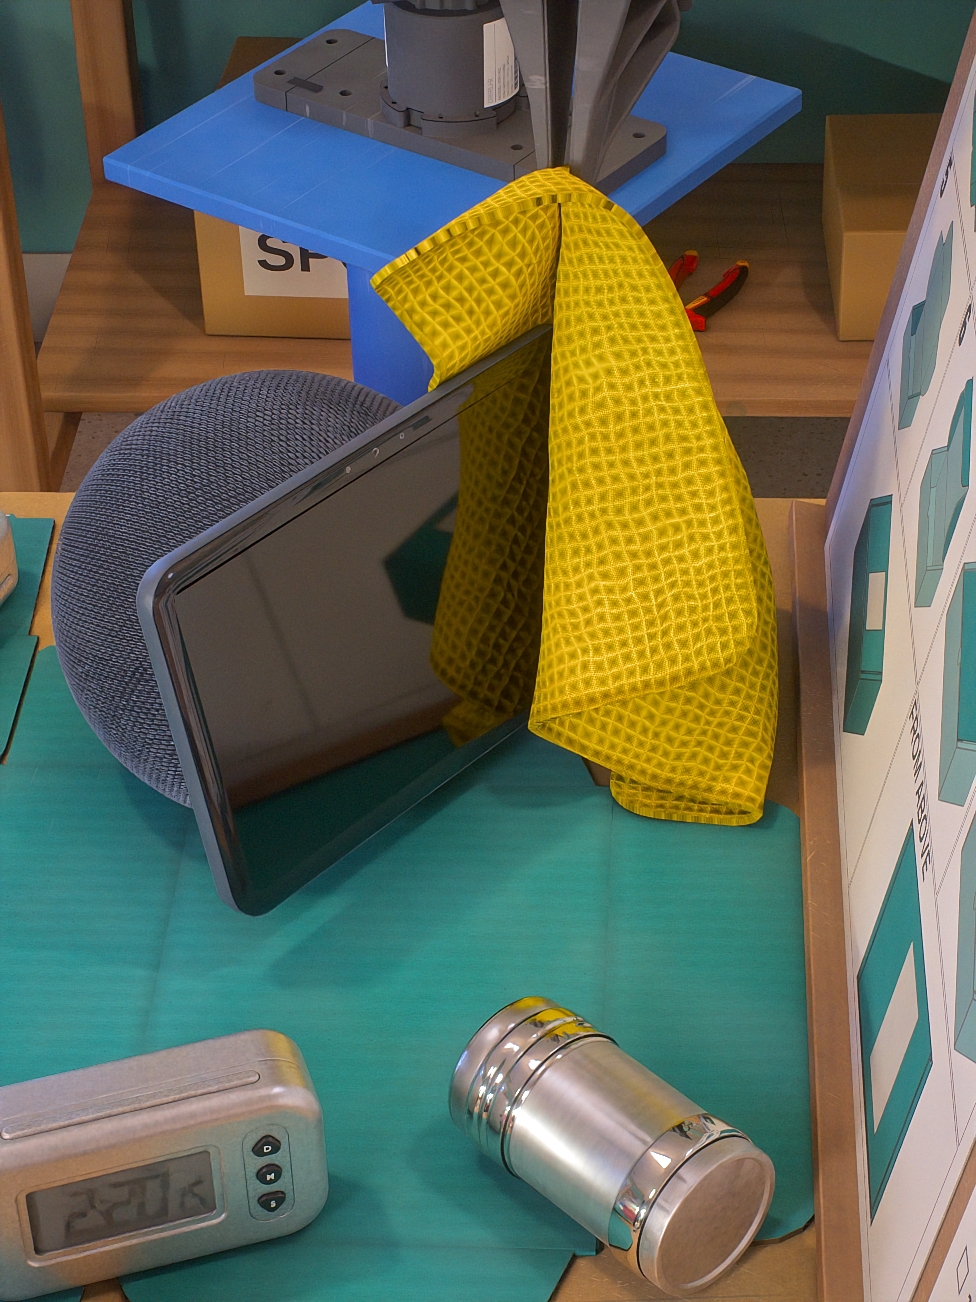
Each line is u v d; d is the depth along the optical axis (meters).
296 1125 0.905
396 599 1.037
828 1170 0.940
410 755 1.056
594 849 1.077
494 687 1.081
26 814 1.101
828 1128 0.954
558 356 1.058
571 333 1.052
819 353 2.451
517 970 1.028
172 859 1.079
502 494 1.065
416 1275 0.923
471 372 1.047
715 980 1.022
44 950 1.043
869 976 0.976
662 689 1.064
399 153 1.431
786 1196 0.944
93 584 1.041
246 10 2.719
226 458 1.028
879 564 1.085
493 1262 0.926
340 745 1.030
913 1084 0.888
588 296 1.044
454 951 1.037
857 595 1.117
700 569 1.061
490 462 1.058
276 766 1.010
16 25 2.740
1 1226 0.893
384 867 1.072
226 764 0.993
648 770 1.094
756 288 2.535
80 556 1.048
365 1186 0.952
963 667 0.922
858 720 1.072
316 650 1.013
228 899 1.009
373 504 1.020
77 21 2.619
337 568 1.013
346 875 1.070
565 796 1.101
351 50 1.497
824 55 2.714
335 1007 1.017
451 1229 0.937
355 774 1.038
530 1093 0.920
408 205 1.391
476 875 1.068
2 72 2.768
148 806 1.103
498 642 1.078
